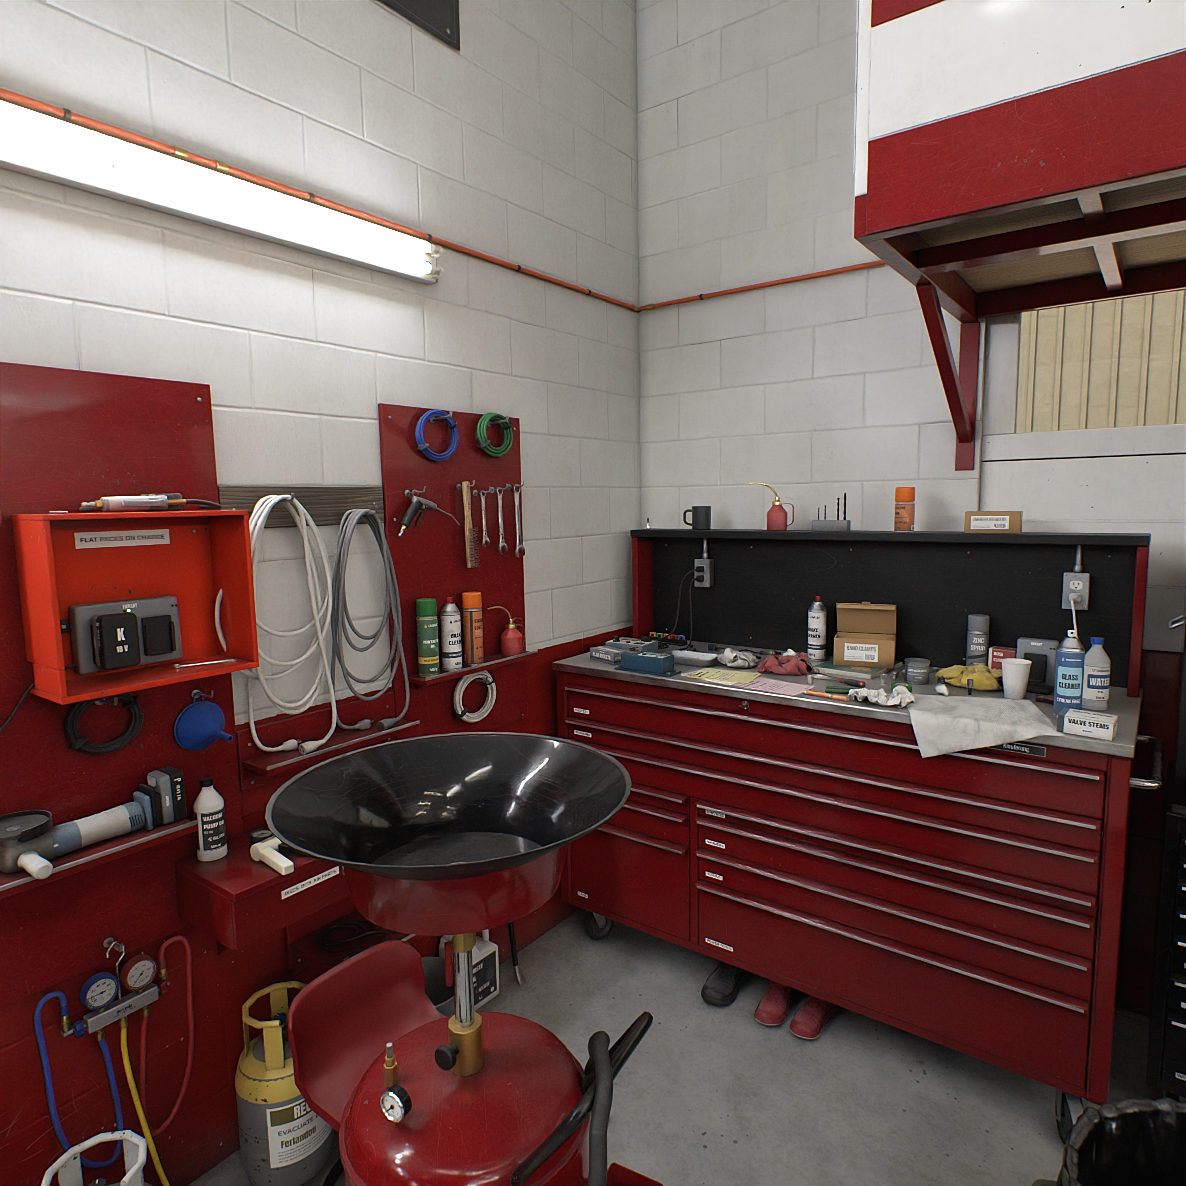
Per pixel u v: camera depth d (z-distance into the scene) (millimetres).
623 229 3297
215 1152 2061
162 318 1833
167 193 1749
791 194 2970
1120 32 1429
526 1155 1198
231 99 1933
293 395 2115
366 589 2345
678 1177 2005
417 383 2456
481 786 1479
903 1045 2471
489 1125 1230
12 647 1617
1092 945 1971
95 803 1761
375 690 2394
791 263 2998
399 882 1107
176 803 1792
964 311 2483
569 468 3098
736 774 2540
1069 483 2553
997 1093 2267
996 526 2486
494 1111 1253
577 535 3165
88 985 1724
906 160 1668
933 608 2716
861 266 2808
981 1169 2013
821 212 2910
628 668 2754
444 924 1125
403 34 2336
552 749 1502
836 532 2764
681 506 3404
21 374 1602
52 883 1701
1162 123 1407
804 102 2904
